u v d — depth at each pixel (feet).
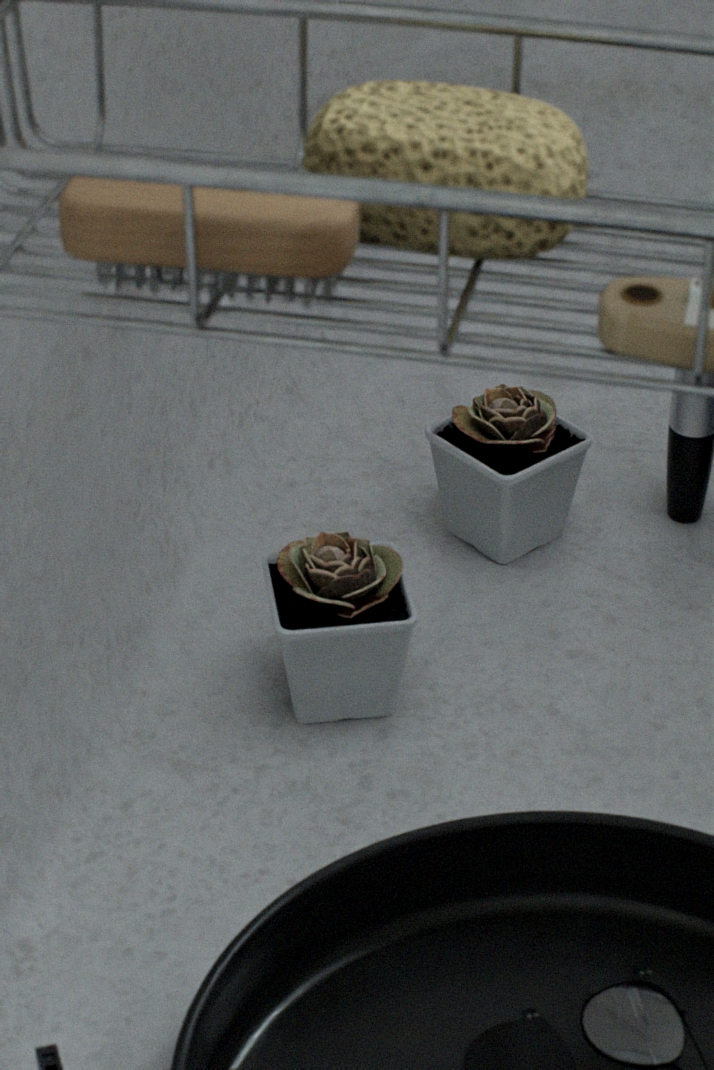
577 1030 2.909
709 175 4.349
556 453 3.769
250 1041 2.891
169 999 2.970
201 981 3.000
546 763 3.392
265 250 2.108
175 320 3.806
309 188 1.997
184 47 3.688
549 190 2.196
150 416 3.724
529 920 3.091
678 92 4.293
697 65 4.259
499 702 3.520
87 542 3.466
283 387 4.207
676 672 3.583
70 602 3.397
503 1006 2.949
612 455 4.146
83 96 3.284
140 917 3.106
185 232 2.068
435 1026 2.919
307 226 2.089
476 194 1.967
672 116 4.317
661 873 3.053
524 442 3.715
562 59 4.314
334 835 3.255
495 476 3.697
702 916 3.062
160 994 2.978
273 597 3.400
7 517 3.141
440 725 3.471
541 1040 2.867
